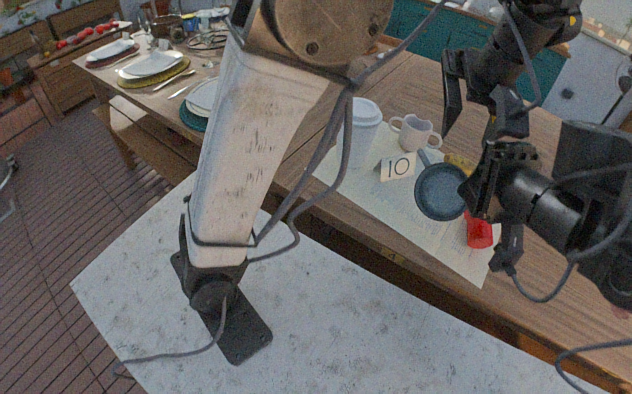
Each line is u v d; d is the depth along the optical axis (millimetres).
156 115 731
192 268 227
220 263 238
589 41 1497
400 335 332
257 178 194
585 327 329
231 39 147
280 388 284
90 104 2211
